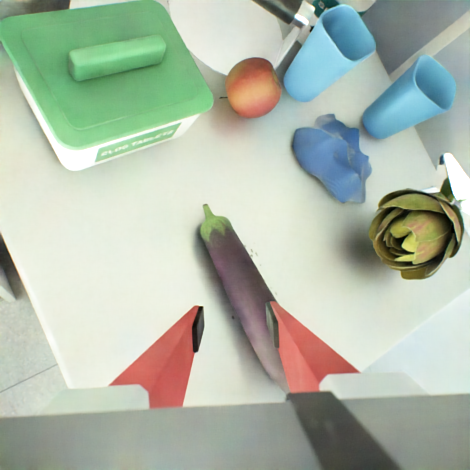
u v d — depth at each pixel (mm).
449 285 531
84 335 333
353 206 495
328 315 439
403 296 492
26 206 339
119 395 63
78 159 332
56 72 305
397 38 703
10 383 1048
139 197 382
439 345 870
